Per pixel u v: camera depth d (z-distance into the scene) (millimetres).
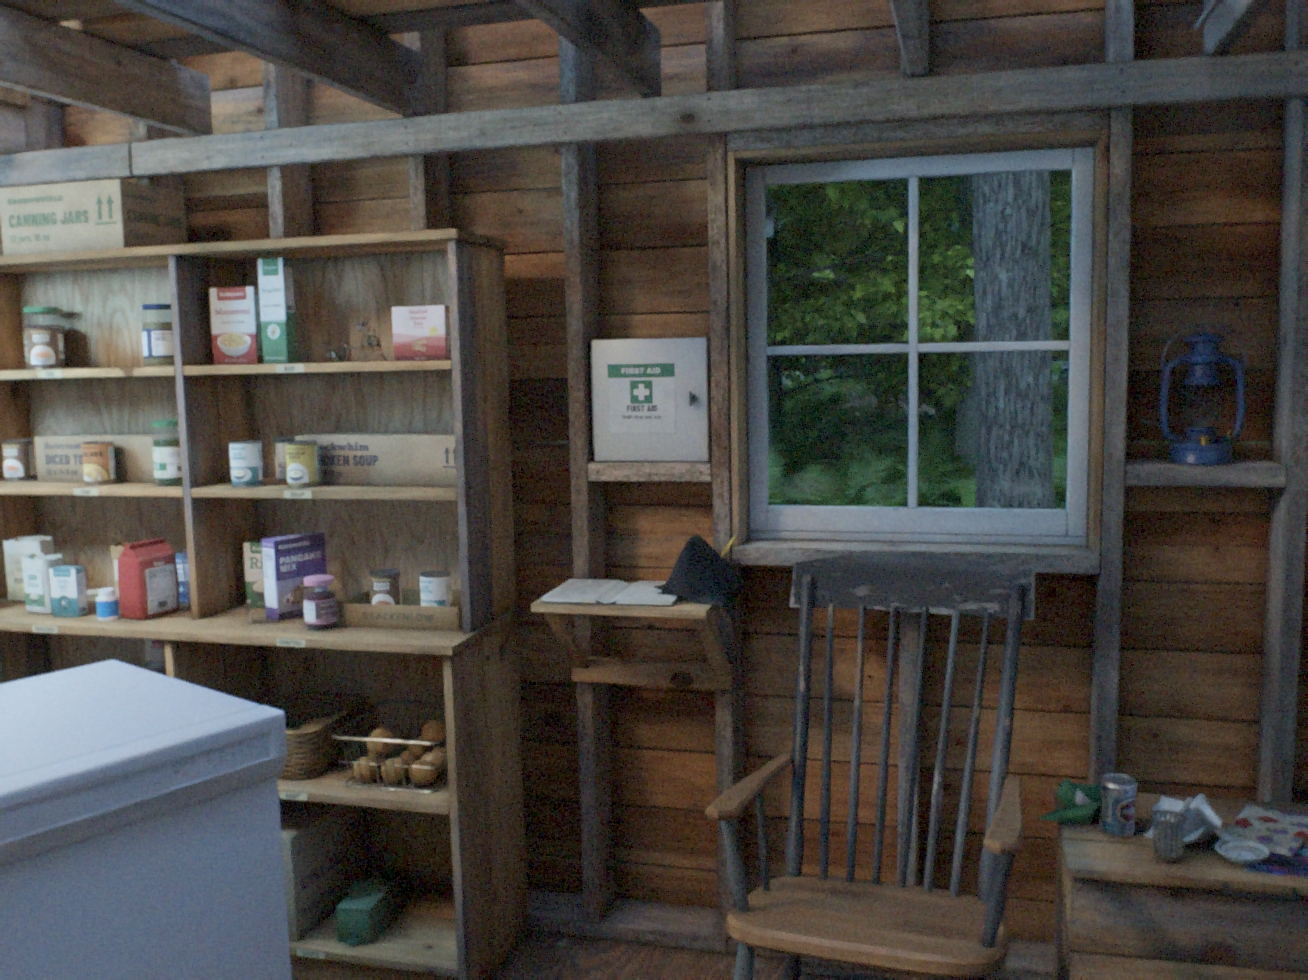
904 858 2458
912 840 2795
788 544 2835
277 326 2837
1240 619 2681
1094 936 2248
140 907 1984
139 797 1943
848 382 19075
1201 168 2589
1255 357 2607
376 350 3000
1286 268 2507
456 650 2613
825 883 2451
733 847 2214
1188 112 2582
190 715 2136
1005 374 6849
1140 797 2570
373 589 2868
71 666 3380
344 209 3148
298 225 3104
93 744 1979
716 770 3064
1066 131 2519
